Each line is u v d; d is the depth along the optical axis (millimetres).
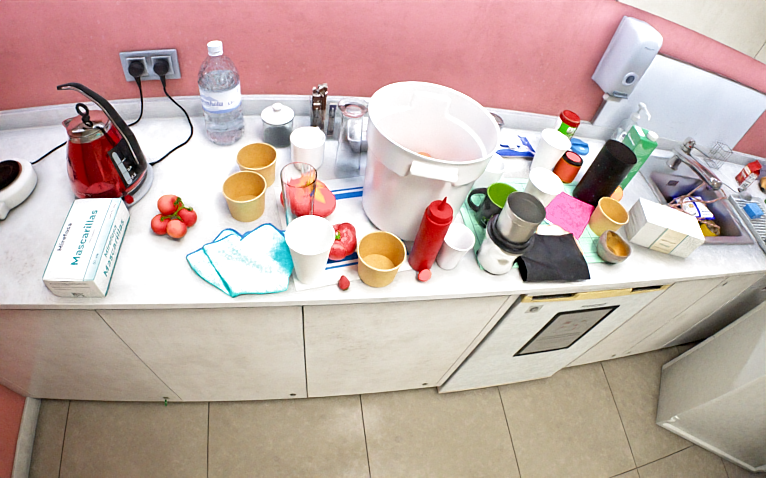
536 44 1030
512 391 1660
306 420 1449
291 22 893
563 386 1710
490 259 858
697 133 1372
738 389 1248
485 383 1570
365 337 1018
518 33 997
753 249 1185
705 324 1616
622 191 1115
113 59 857
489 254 852
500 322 1066
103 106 661
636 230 1023
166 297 722
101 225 712
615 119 1277
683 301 1256
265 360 1060
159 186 878
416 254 824
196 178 912
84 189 740
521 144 1150
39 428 1183
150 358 964
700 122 1322
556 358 1458
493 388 1655
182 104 1000
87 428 1239
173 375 1082
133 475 1190
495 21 962
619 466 1510
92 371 1000
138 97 965
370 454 1415
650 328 1443
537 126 1268
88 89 638
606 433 1598
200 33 865
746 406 1303
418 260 832
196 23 841
